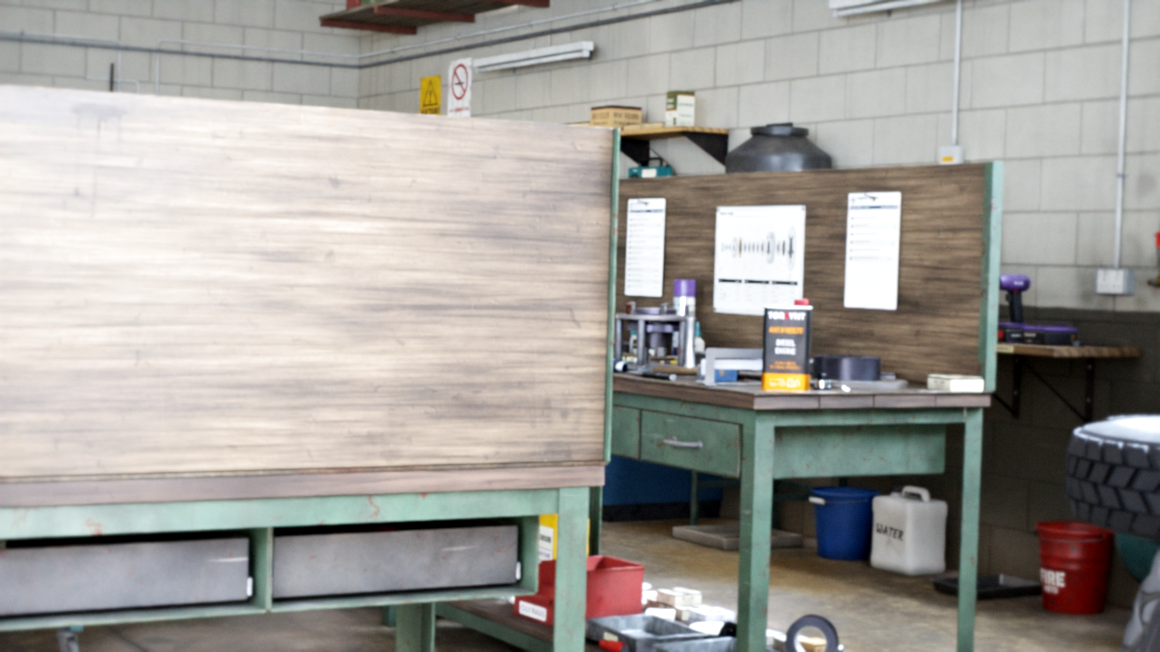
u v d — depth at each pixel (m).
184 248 2.595
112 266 2.548
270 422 2.666
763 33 8.817
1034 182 7.289
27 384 2.499
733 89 9.018
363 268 2.725
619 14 9.914
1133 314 6.851
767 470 4.406
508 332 2.843
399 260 2.752
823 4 8.430
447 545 2.915
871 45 8.141
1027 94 7.326
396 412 2.759
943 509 7.512
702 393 4.530
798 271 5.342
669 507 8.913
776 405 4.380
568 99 10.364
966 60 7.629
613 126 9.418
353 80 12.762
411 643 3.409
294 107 2.664
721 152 9.042
